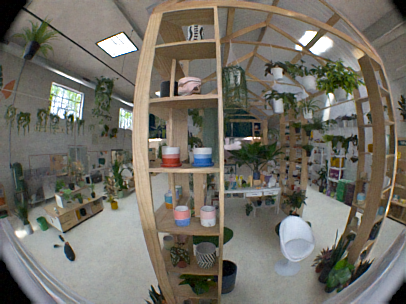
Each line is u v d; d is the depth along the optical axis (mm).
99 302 659
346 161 3616
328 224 2361
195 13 721
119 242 2150
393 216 1134
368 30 1268
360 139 1215
